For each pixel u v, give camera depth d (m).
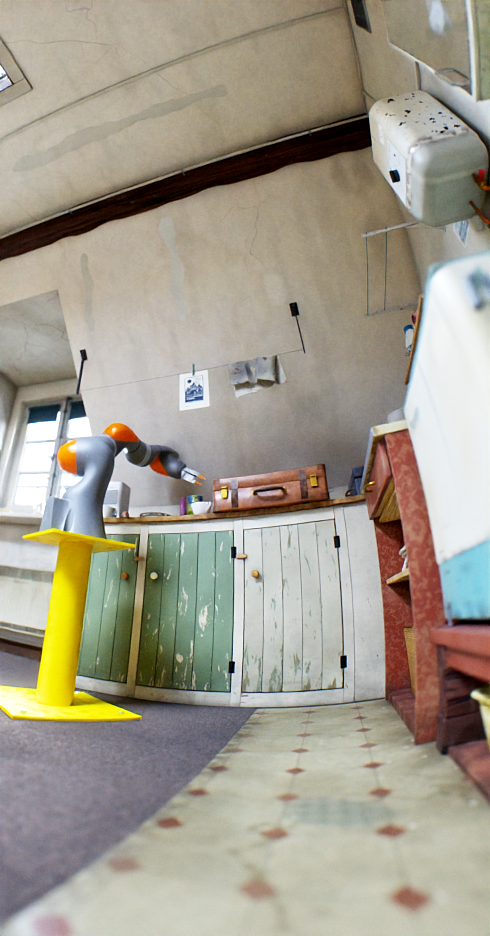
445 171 0.869
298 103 1.862
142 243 2.374
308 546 1.381
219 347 2.207
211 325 2.223
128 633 1.447
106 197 2.369
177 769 0.528
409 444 0.898
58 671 1.061
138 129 2.108
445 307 0.538
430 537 0.724
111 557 1.729
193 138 2.107
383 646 0.977
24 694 1.070
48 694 1.004
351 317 1.915
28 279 2.700
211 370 2.227
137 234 2.385
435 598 0.624
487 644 0.295
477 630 0.358
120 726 0.845
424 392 0.711
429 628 0.585
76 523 1.395
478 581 0.415
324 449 1.972
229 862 0.192
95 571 1.712
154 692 1.223
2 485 3.023
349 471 1.912
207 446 2.241
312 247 1.990
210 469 2.234
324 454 1.972
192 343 2.269
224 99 1.917
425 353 0.674
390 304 1.828
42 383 3.540
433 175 0.891
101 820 0.316
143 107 2.009
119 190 2.410
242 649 1.218
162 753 0.629
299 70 1.732
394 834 0.164
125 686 1.282
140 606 1.514
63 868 0.190
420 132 0.921
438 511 0.648
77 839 0.258
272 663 1.130
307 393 2.014
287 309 2.053
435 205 0.951
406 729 0.505
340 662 1.014
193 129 2.068
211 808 0.343
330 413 1.962
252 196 2.109
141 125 2.088
